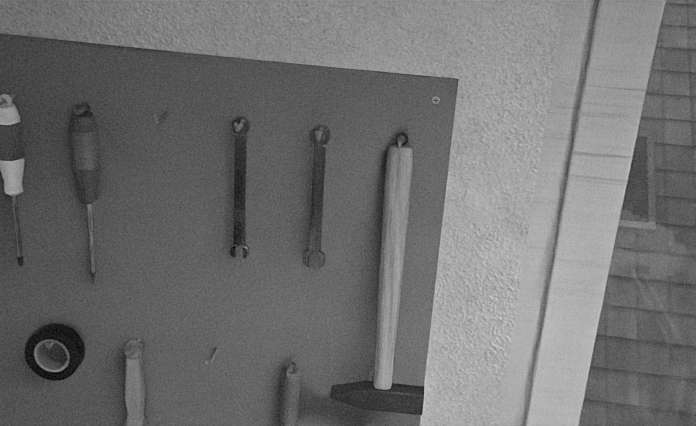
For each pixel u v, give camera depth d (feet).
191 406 3.794
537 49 3.074
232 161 3.320
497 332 3.536
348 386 3.437
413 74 3.157
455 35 3.086
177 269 3.533
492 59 3.104
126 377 3.660
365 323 3.535
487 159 3.252
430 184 3.266
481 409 3.690
